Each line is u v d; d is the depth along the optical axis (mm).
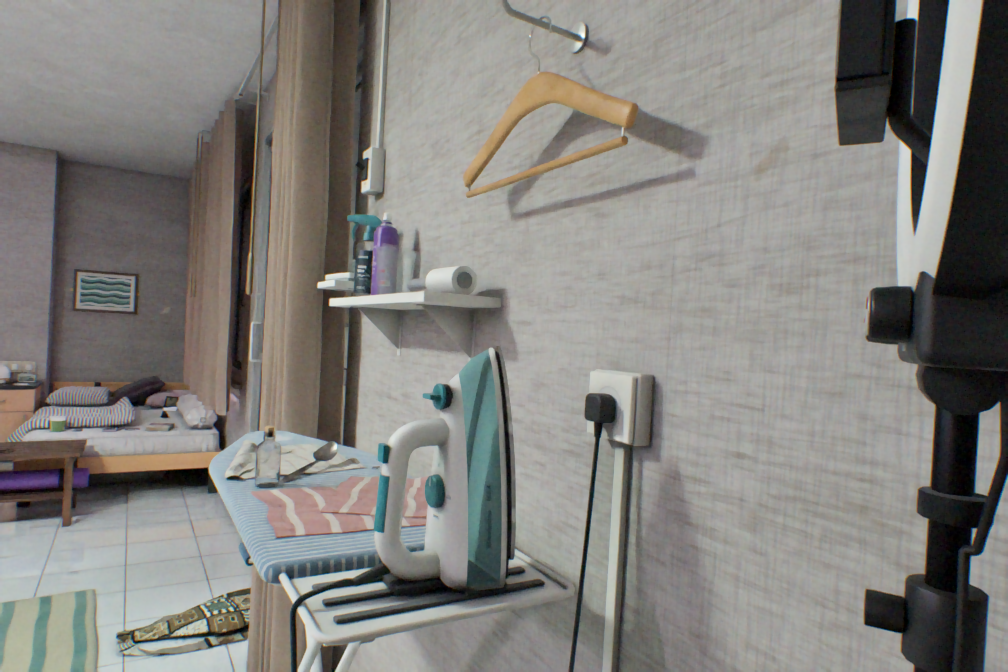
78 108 3876
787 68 641
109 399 5210
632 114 730
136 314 5512
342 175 1794
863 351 562
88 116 4023
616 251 858
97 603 2395
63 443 3452
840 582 571
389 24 1697
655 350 786
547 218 1005
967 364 238
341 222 1798
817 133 609
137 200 5483
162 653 2048
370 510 941
